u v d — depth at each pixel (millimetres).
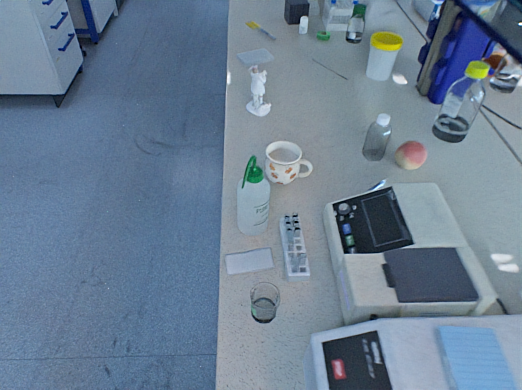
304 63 1526
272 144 1013
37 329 1673
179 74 3226
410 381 530
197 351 1628
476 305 708
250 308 789
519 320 598
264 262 857
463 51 1207
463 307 710
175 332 1682
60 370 1559
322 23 1803
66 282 1837
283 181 1002
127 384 1529
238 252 885
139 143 2578
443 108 1155
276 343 740
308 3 1735
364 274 736
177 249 1989
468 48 1201
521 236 943
